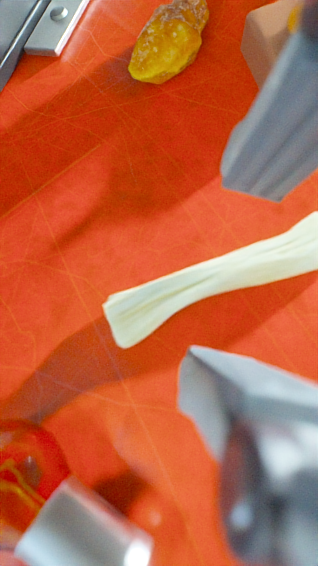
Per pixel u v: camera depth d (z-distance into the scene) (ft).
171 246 0.293
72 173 0.342
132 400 0.255
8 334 0.294
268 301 0.261
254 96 0.333
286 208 0.285
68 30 0.409
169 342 0.265
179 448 0.238
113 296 0.269
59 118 0.373
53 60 0.409
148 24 0.332
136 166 0.330
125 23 0.408
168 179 0.318
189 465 0.233
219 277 0.251
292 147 0.173
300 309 0.255
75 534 0.185
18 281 0.310
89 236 0.312
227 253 0.281
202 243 0.289
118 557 0.183
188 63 0.349
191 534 0.219
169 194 0.312
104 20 0.417
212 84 0.348
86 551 0.181
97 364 0.270
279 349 0.248
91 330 0.281
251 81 0.340
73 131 0.362
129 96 0.364
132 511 0.230
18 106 0.393
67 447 0.252
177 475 0.232
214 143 0.322
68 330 0.284
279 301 0.260
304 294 0.258
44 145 0.363
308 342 0.246
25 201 0.341
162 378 0.257
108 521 0.196
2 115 0.392
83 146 0.352
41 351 0.282
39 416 0.264
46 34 0.411
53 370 0.275
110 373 0.265
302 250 0.247
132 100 0.362
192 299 0.254
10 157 0.367
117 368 0.266
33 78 0.405
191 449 0.236
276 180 0.213
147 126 0.345
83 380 0.267
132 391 0.257
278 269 0.247
